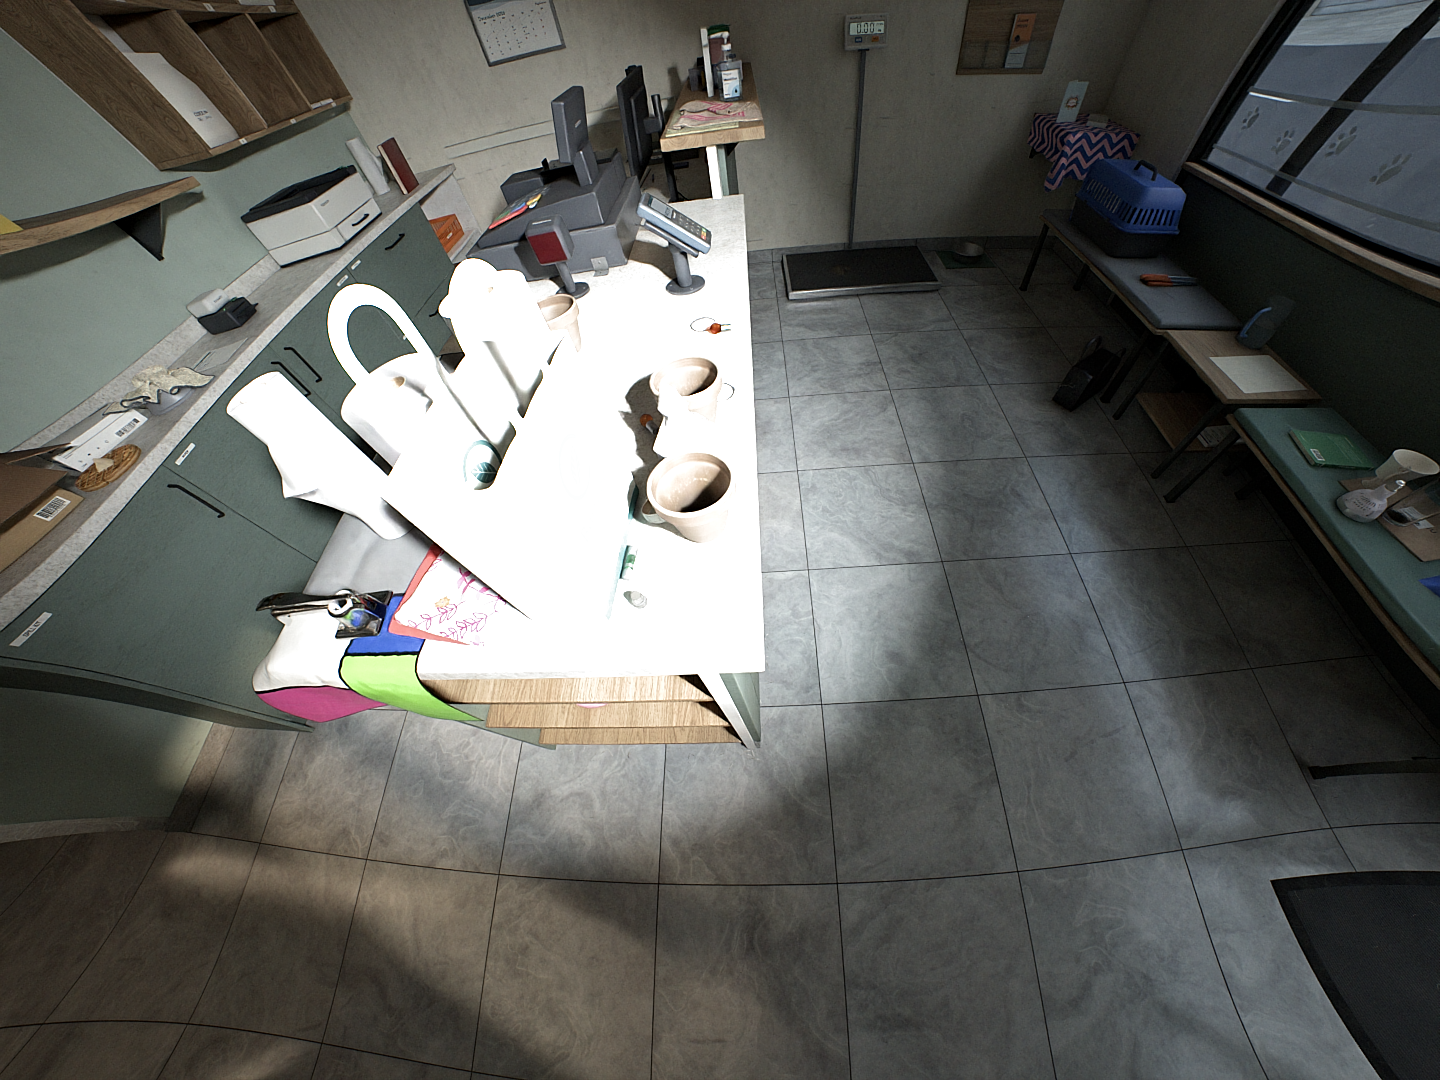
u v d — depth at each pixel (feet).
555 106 2.672
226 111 4.486
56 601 2.763
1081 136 6.124
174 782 4.236
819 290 8.319
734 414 2.452
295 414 1.607
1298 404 4.309
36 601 2.678
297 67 5.424
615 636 1.824
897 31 6.045
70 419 3.576
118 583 3.107
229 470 4.059
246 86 4.933
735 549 1.986
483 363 1.050
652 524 2.107
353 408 1.789
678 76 6.622
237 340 4.359
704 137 3.846
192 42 4.045
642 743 4.110
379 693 1.917
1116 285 5.650
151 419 3.680
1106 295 7.599
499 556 1.406
